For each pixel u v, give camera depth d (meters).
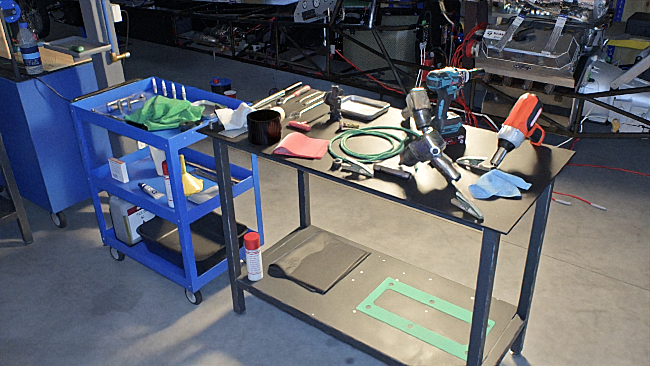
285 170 3.814
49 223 3.300
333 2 4.654
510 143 1.814
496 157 1.820
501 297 2.654
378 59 4.063
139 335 2.488
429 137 1.710
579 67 3.324
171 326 2.533
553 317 2.530
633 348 2.360
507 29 3.371
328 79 4.297
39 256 3.018
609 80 3.315
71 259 2.988
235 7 5.419
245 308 2.583
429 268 2.856
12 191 2.952
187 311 2.616
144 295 2.722
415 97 2.036
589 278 2.761
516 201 1.653
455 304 2.289
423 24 3.695
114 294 2.733
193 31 5.690
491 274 1.650
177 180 2.277
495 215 1.589
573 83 2.995
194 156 2.911
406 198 1.681
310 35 5.047
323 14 4.485
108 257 2.996
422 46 3.760
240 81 5.431
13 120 2.941
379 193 1.780
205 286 2.771
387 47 3.976
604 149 3.986
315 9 4.495
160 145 2.237
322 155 1.934
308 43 5.095
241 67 5.813
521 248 2.987
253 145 2.026
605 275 2.780
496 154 1.824
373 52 3.966
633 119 3.306
